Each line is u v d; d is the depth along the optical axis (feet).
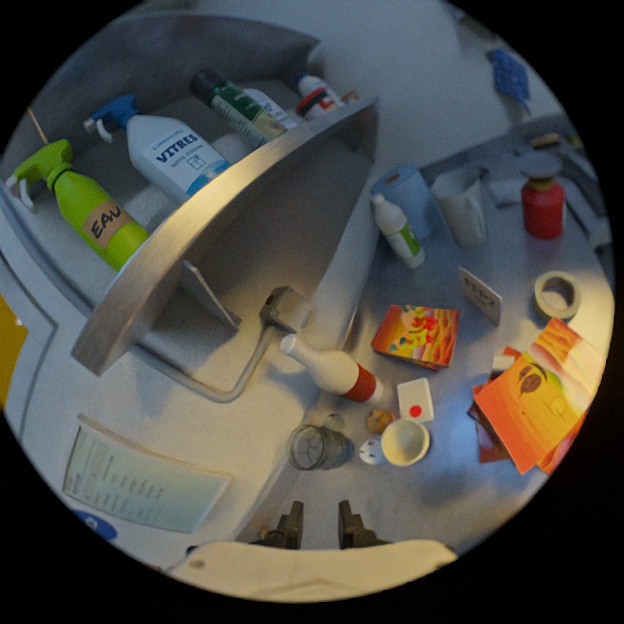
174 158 0.553
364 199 2.271
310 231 1.601
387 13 0.655
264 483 0.997
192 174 0.596
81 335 0.187
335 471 0.969
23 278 0.362
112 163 0.718
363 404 1.184
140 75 0.479
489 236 1.170
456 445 0.599
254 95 0.883
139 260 0.267
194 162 0.596
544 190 0.515
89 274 0.650
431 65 1.040
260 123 0.683
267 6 0.888
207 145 0.635
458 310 1.055
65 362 0.490
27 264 0.383
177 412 0.821
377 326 1.665
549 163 0.396
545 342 0.375
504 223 1.070
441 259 1.516
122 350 0.300
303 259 1.513
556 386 0.232
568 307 0.401
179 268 0.422
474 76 0.821
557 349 0.304
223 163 0.668
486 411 0.436
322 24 1.069
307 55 1.348
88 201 0.313
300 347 0.900
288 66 1.539
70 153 0.289
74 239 0.594
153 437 0.694
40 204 0.421
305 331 1.432
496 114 1.017
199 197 0.344
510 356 0.534
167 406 0.797
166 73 0.616
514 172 1.094
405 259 1.704
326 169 1.892
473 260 1.220
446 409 0.794
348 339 1.552
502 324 0.792
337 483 0.884
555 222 0.525
